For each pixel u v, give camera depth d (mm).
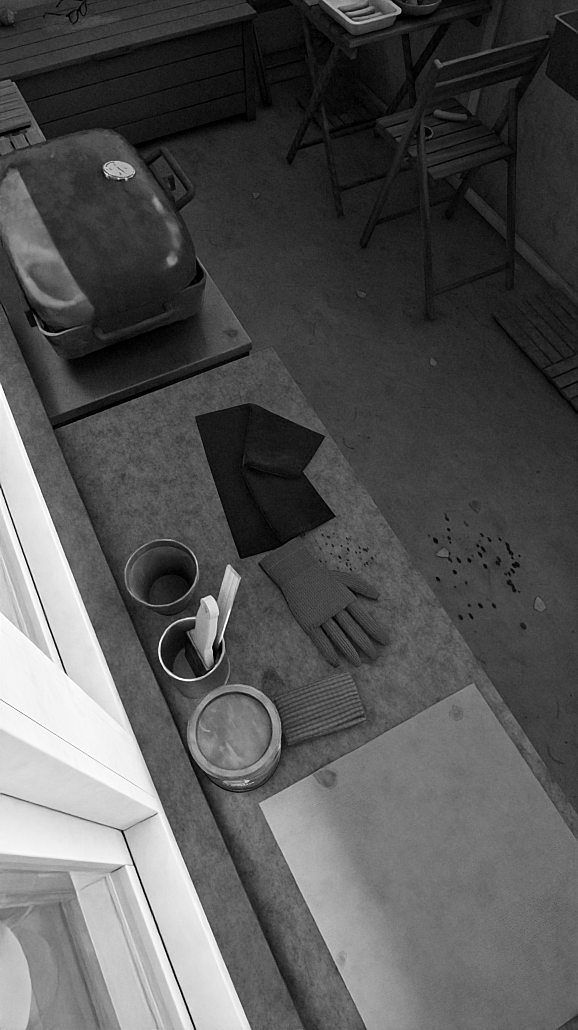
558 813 856
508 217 2337
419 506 2057
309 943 791
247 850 840
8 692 376
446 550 1983
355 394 2267
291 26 3258
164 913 708
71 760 453
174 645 926
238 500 1084
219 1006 668
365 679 946
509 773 880
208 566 1030
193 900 715
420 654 963
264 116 3052
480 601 1907
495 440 2175
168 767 837
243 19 2632
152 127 2851
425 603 1000
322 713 899
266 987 727
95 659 842
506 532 2013
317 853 835
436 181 2110
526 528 2020
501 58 1893
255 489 1087
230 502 1082
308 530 1060
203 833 803
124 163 1258
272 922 802
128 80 2649
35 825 471
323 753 897
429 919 800
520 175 2450
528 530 2017
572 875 821
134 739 831
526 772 881
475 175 2454
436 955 782
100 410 1316
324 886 817
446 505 2059
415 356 2348
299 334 2398
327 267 2565
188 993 673
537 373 2311
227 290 2506
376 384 2287
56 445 1082
